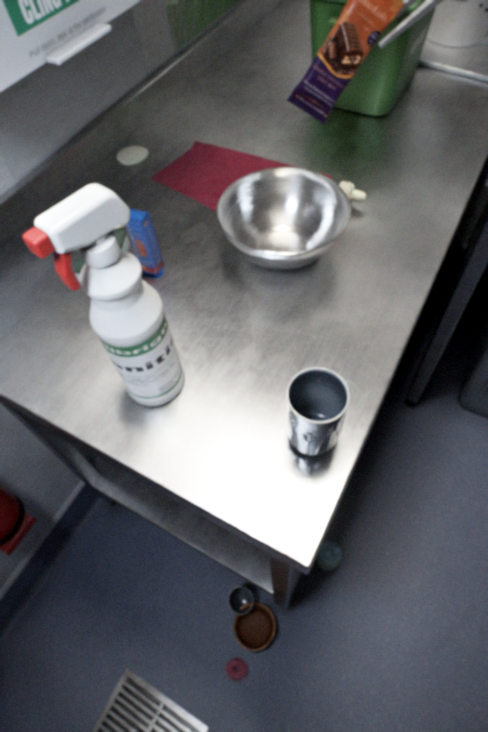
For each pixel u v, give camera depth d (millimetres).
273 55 1124
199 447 563
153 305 481
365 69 877
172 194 841
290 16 1244
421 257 718
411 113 946
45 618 1274
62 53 488
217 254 747
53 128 818
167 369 551
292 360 626
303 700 1141
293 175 742
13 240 796
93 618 1267
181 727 1126
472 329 1729
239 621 1225
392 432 1519
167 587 1299
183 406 596
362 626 1220
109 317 461
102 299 437
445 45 1073
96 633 1246
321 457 548
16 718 1156
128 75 925
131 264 442
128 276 436
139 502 1237
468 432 1504
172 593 1290
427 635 1201
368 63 866
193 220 797
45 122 799
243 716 1130
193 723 1129
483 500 1382
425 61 1043
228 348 643
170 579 1310
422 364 1365
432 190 806
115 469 1292
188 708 1145
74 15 499
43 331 679
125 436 577
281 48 1142
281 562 704
